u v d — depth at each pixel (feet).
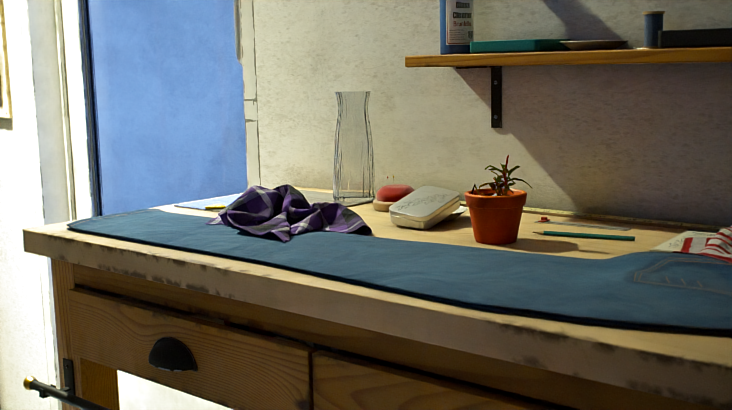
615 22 4.784
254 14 6.536
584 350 2.838
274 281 3.724
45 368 9.135
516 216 4.269
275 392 3.869
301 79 6.317
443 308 3.207
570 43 4.552
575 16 4.927
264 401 3.923
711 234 4.284
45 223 8.806
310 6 6.174
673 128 4.656
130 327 4.512
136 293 4.544
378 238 4.354
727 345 2.730
